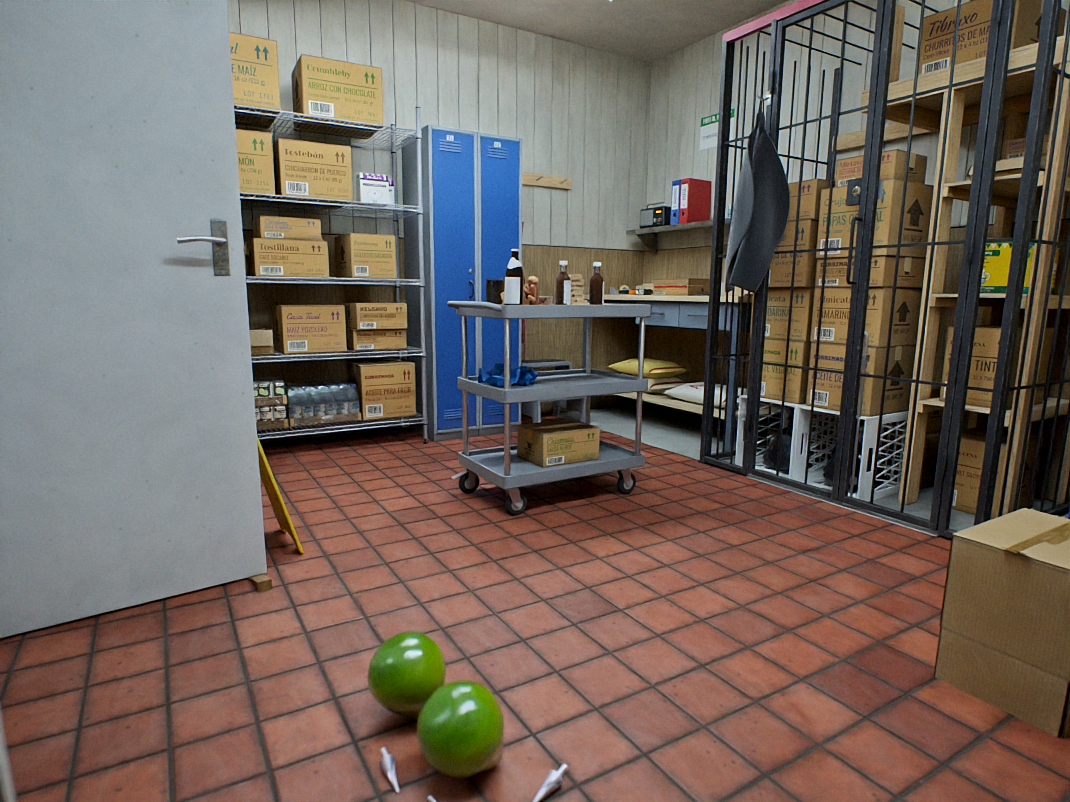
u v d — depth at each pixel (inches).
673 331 187.20
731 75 119.72
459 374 150.09
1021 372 87.08
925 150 122.55
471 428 154.02
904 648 63.32
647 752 48.78
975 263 85.27
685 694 55.82
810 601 73.05
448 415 150.24
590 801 43.98
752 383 119.67
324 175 128.95
